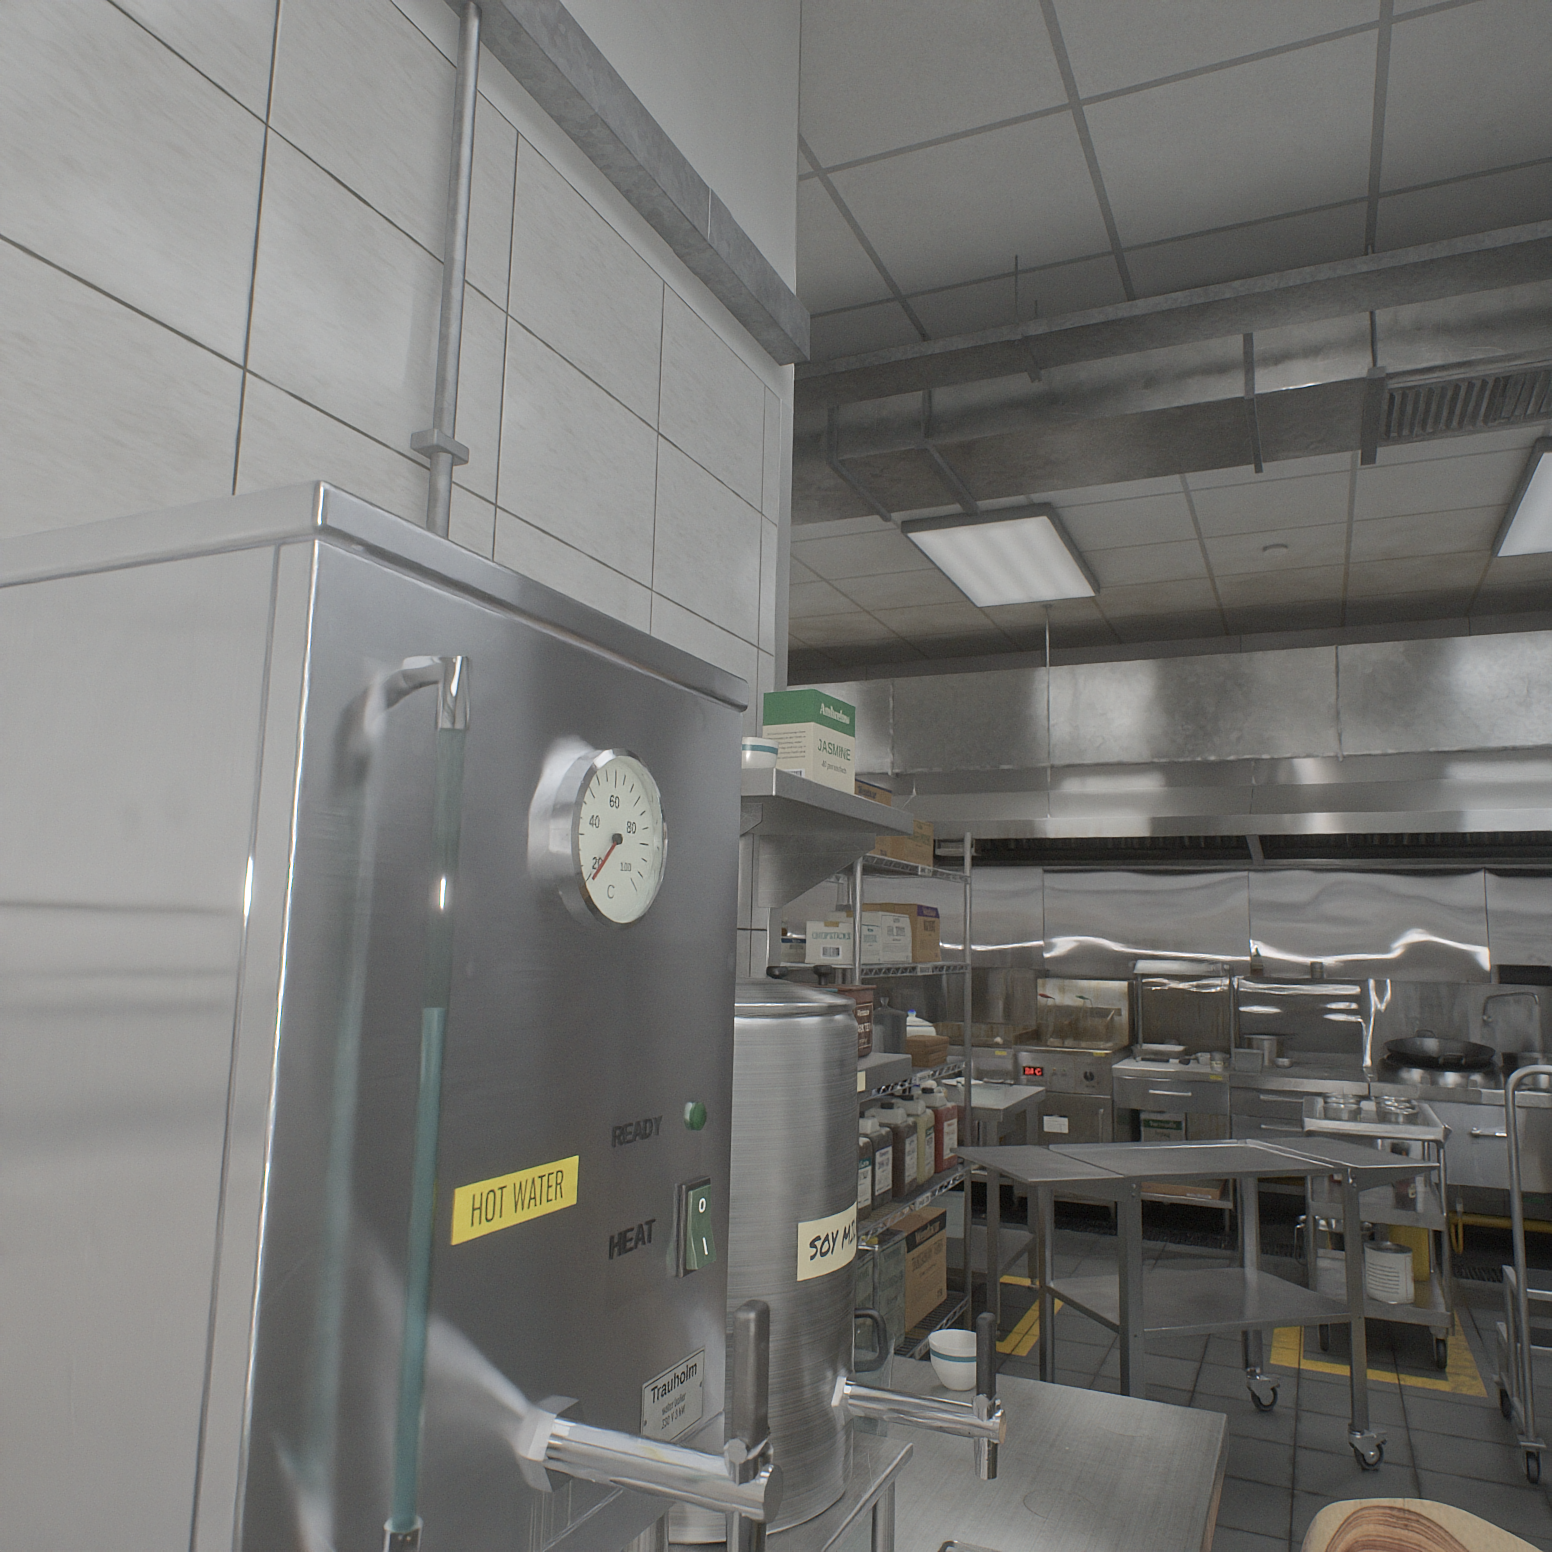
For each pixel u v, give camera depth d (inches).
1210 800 239.94
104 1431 16.48
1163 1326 121.02
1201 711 248.83
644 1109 24.79
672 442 58.45
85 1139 17.43
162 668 18.13
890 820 59.82
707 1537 32.03
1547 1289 126.52
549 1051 21.82
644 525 55.66
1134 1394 118.72
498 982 20.54
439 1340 18.86
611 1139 23.60
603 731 23.89
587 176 52.25
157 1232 16.58
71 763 18.72
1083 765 259.23
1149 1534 42.28
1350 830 219.84
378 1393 17.62
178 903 17.29
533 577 47.49
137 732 18.17
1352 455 171.41
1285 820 224.69
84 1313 16.95
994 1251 167.29
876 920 144.05
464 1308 19.43
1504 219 115.71
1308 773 242.23
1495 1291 194.86
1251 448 136.05
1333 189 111.78
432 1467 18.61
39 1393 17.11
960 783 272.57
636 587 54.79
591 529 51.50
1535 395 123.33
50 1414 16.96
